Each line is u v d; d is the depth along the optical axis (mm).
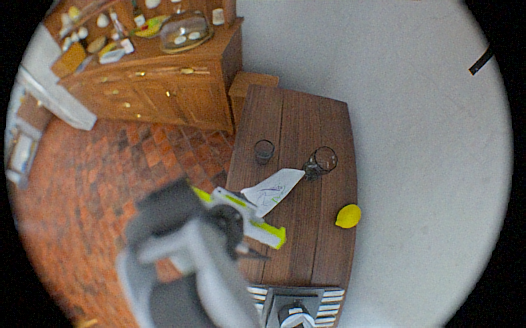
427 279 157
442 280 114
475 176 120
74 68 670
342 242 446
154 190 103
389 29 386
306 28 857
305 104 656
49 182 1035
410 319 125
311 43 965
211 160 1371
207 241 87
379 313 235
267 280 395
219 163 1371
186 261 114
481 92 93
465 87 137
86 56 759
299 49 1038
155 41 708
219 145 1432
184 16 804
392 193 407
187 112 1176
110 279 800
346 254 428
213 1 712
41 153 1178
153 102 1073
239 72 967
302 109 644
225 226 162
